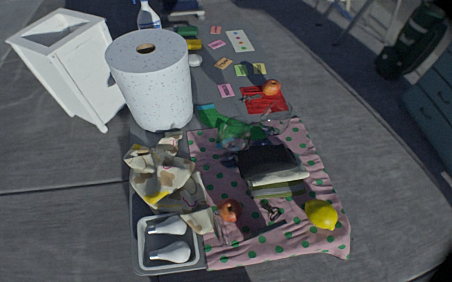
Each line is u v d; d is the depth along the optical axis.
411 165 1.535
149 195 0.658
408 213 1.340
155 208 0.645
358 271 1.165
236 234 0.628
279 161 0.689
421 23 1.512
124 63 0.581
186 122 0.833
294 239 0.617
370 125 1.736
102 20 1.189
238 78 0.979
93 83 1.388
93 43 1.240
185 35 1.150
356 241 1.260
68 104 1.585
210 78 0.979
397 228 1.290
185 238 0.619
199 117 0.858
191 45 1.069
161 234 0.624
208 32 1.176
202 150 0.778
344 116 1.785
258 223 0.644
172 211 0.644
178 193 0.678
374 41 2.404
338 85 1.983
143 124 0.793
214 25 1.215
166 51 0.608
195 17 2.612
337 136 1.677
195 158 0.761
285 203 0.676
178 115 0.762
